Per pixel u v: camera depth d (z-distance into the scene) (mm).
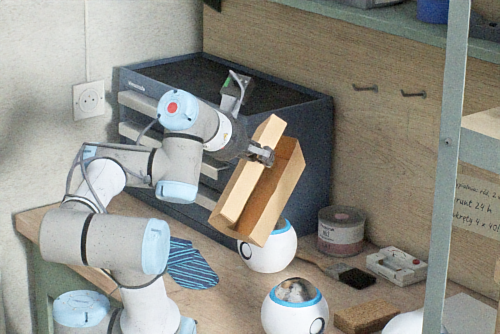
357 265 2250
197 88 2389
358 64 2265
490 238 2082
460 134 1453
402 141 2213
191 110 1647
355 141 2321
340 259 2275
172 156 1653
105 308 1668
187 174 1650
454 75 1436
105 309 1667
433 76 2110
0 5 2316
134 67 2522
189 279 2163
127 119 2518
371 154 2291
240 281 2171
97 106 2544
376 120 2258
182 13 2639
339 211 2326
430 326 1568
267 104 2291
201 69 2531
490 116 1498
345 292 2135
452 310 2045
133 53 2580
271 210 1957
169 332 1607
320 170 2354
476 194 2086
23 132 2446
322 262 2227
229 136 1759
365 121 2284
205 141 1724
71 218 1487
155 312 1572
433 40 1850
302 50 2391
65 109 2502
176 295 2108
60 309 1655
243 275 2196
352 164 2343
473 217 2104
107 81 2555
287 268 2230
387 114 2230
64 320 1648
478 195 2083
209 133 1709
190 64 2570
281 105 2287
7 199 2468
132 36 2564
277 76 2475
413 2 2089
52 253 1487
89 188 1583
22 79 2405
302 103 2270
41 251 1490
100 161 1644
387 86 2213
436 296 1546
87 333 1652
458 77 1431
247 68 2513
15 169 2459
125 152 1670
